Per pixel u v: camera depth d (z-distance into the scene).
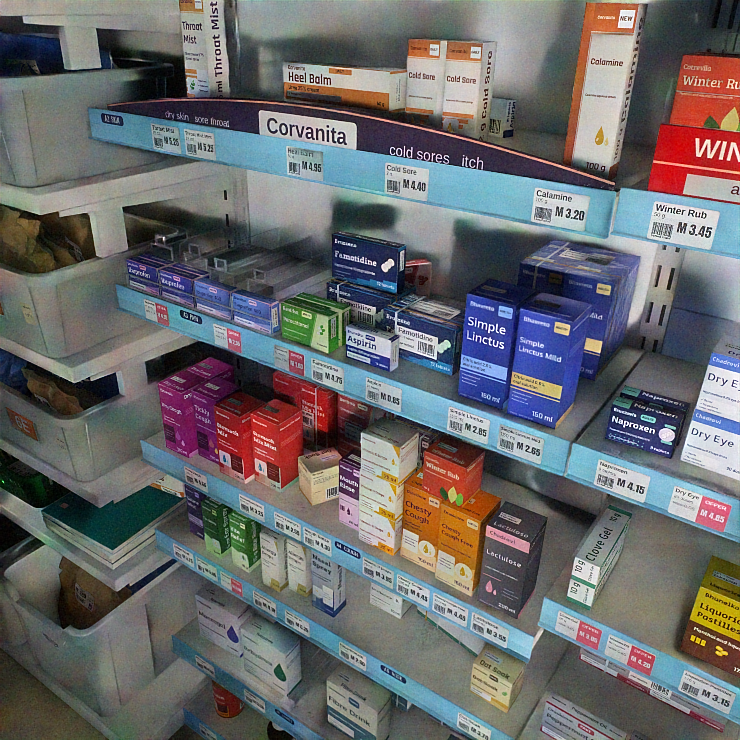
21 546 1.593
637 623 0.811
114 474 1.275
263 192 1.235
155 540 1.414
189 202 1.359
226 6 1.125
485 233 1.019
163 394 1.165
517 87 0.913
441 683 1.049
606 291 0.810
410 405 0.842
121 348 1.171
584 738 0.937
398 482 0.938
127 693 1.565
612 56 0.618
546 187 0.646
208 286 0.987
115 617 1.425
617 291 0.828
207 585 1.435
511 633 0.891
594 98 0.639
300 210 1.202
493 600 0.912
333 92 0.800
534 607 0.921
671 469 0.700
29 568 1.576
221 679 1.407
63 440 1.208
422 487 0.925
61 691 1.614
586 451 0.727
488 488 1.142
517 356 0.755
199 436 1.182
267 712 1.348
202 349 1.511
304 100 0.828
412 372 0.873
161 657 1.628
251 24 1.114
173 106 0.888
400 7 0.963
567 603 0.836
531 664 1.082
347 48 1.033
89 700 1.540
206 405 1.137
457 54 0.707
